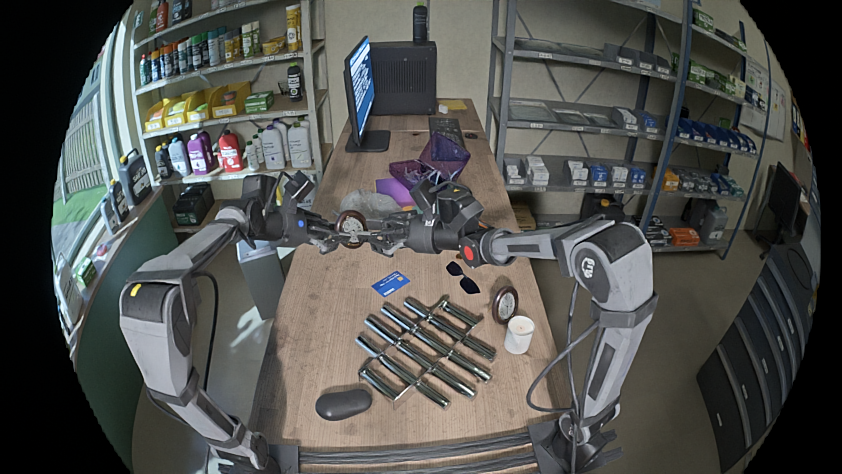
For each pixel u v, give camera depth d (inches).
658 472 51.57
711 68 77.63
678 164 96.73
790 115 80.31
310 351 32.48
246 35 61.43
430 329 35.01
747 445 38.68
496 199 52.07
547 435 25.54
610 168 87.25
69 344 34.72
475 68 81.55
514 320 33.08
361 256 42.61
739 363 52.42
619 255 16.00
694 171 94.13
